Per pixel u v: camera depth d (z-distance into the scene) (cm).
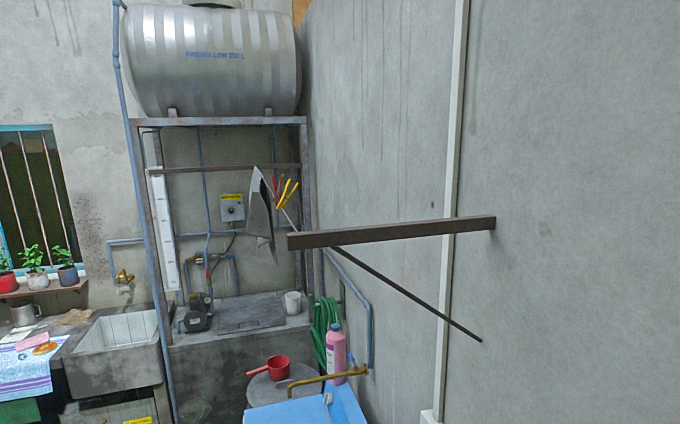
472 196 67.9
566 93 46.8
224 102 189.2
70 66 207.5
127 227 236.9
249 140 244.1
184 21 171.0
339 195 160.8
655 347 39.2
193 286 258.4
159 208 186.0
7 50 198.1
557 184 49.4
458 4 64.2
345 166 147.5
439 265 82.0
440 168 77.8
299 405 150.7
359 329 149.4
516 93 55.0
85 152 220.1
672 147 35.9
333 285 188.9
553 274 51.5
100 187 226.9
